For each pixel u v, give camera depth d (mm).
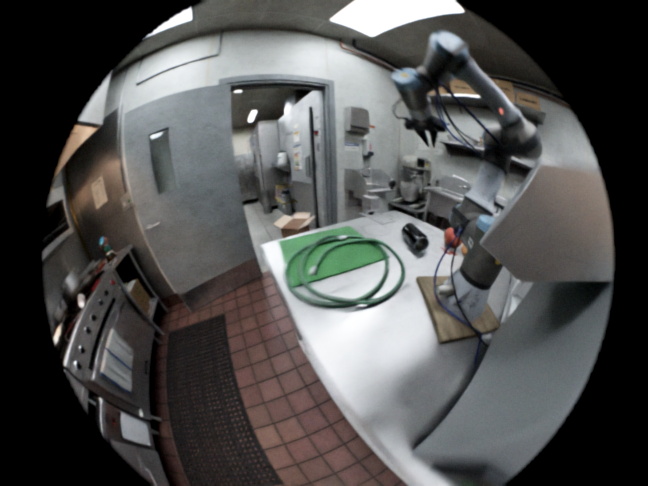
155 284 1128
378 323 305
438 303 310
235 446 424
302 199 2833
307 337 286
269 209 3699
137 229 816
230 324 1258
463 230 277
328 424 646
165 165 774
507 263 67
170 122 529
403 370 217
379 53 872
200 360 906
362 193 1635
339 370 231
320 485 273
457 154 1523
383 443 120
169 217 888
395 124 1696
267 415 670
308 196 2566
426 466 59
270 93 2122
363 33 511
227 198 1207
